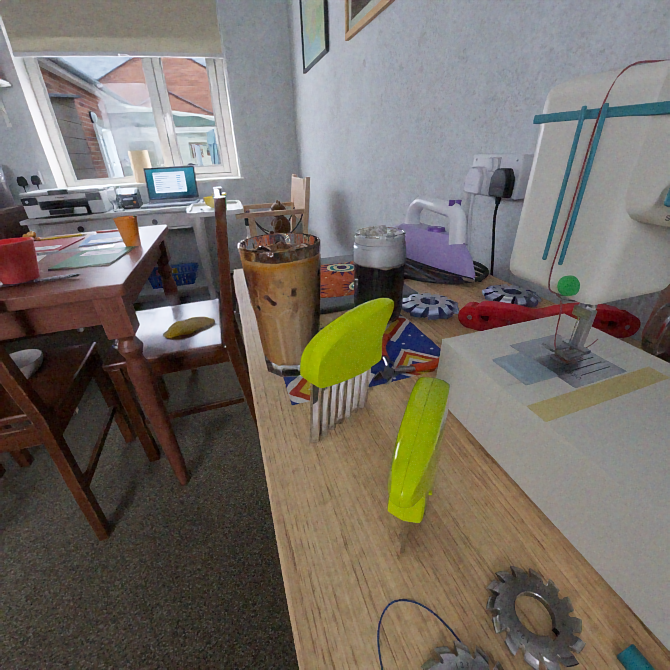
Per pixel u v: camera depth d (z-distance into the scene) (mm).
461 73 752
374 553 221
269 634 746
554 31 531
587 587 197
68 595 813
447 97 813
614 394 246
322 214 2079
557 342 316
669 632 162
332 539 230
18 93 1803
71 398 911
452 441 306
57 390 867
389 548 223
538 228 243
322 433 314
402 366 404
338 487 267
